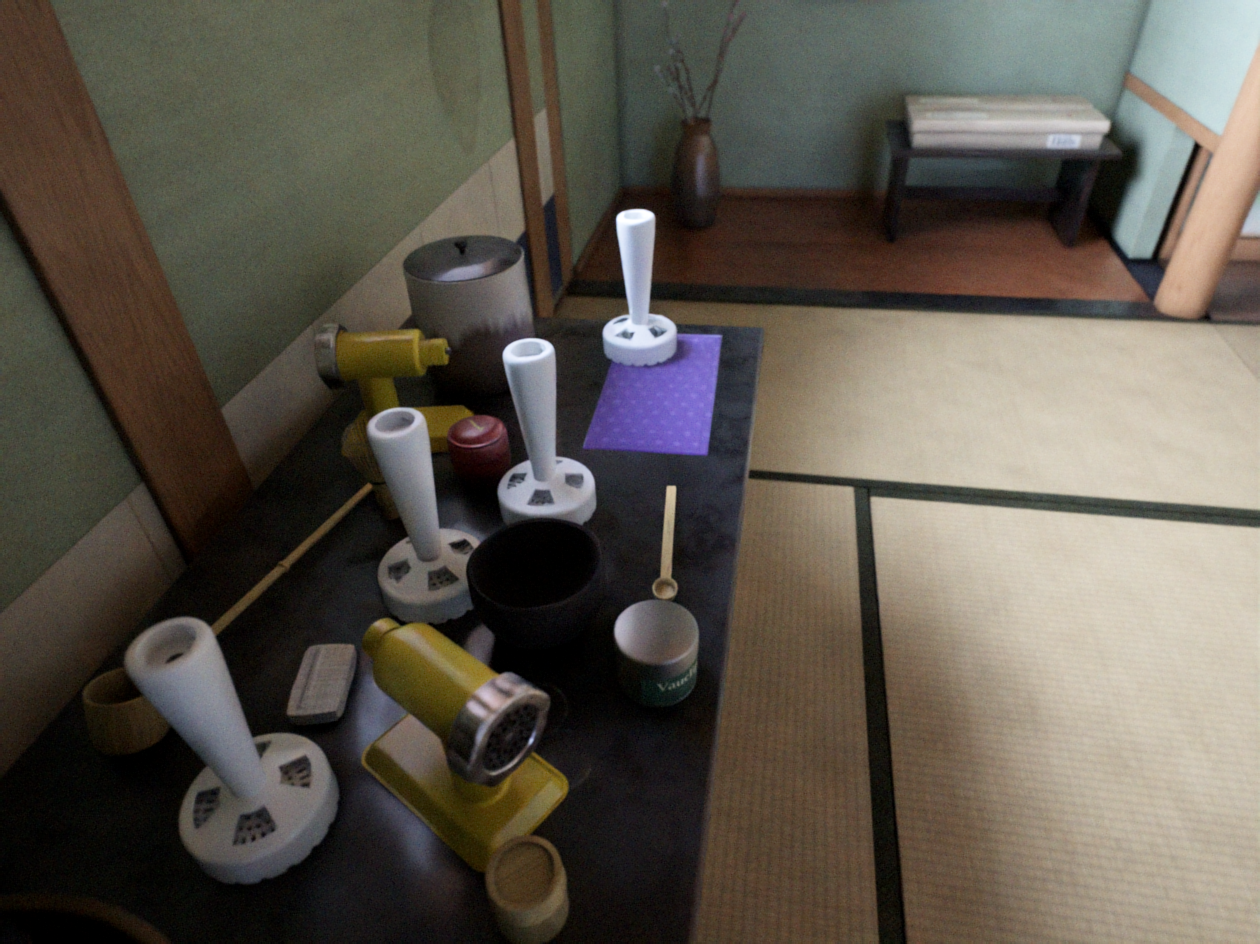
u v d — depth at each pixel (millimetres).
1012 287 2401
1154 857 1045
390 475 703
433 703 536
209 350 961
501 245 1071
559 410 1070
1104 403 1889
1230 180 1992
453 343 1042
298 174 1106
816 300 2383
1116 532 1537
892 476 1702
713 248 2736
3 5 667
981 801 1116
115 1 789
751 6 2755
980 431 1820
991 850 1061
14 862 601
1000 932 980
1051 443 1772
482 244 1073
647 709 687
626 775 638
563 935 544
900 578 1463
